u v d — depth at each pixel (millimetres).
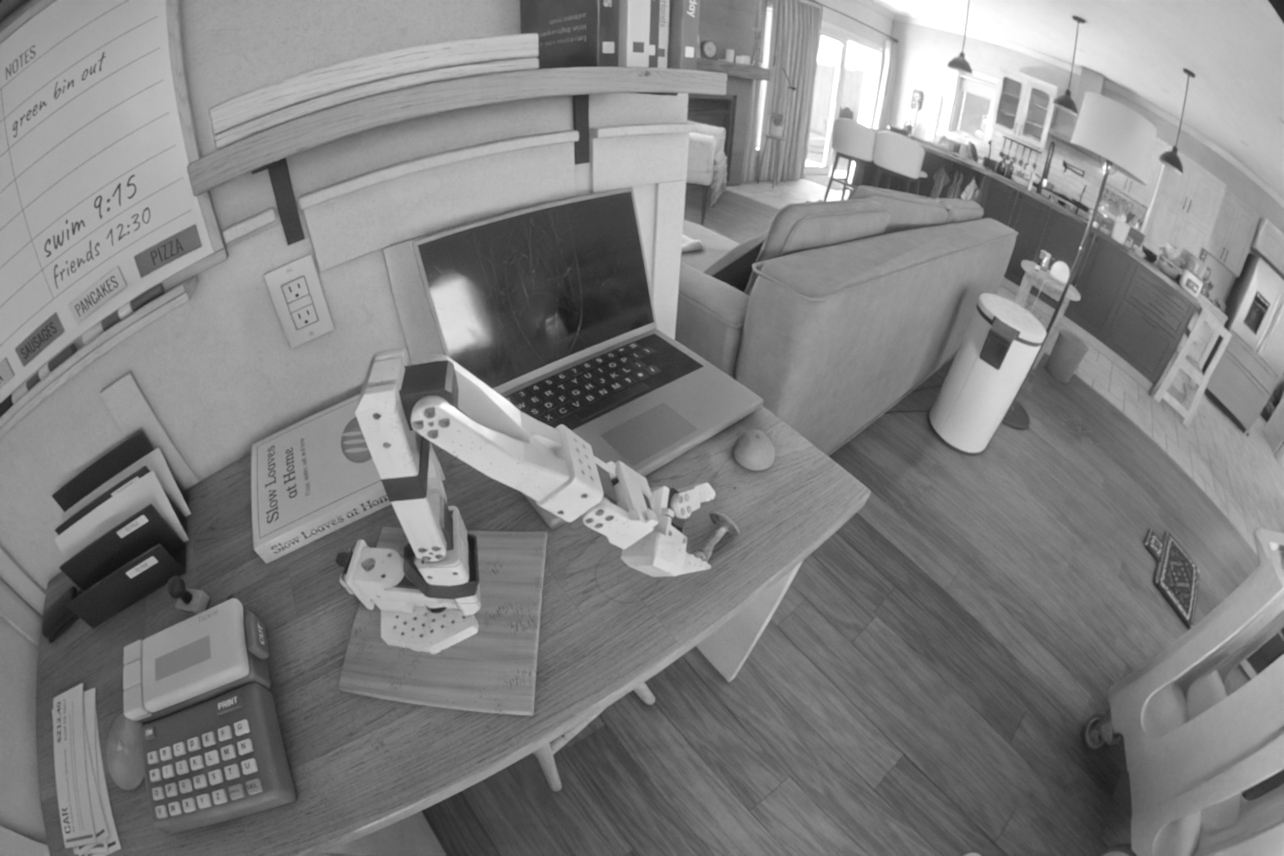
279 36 275
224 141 202
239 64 266
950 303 1544
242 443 539
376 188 472
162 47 177
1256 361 1665
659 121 655
